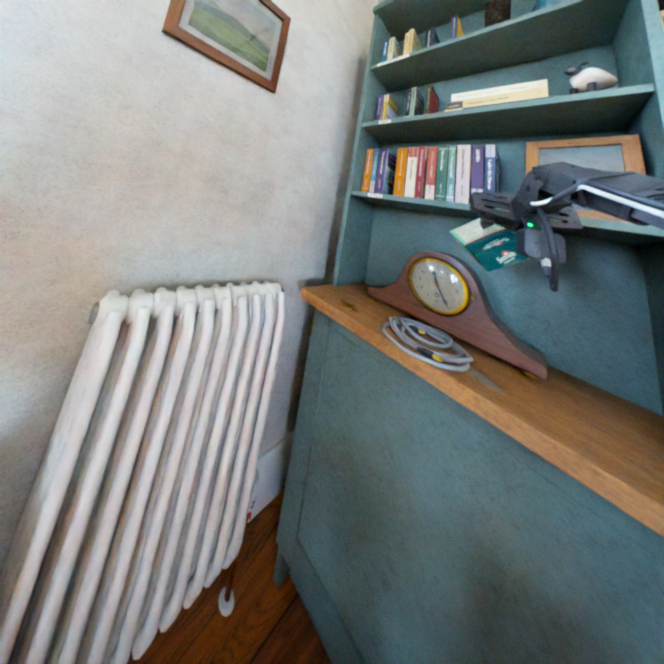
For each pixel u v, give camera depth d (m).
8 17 0.383
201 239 0.606
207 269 0.617
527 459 0.361
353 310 0.581
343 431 0.559
